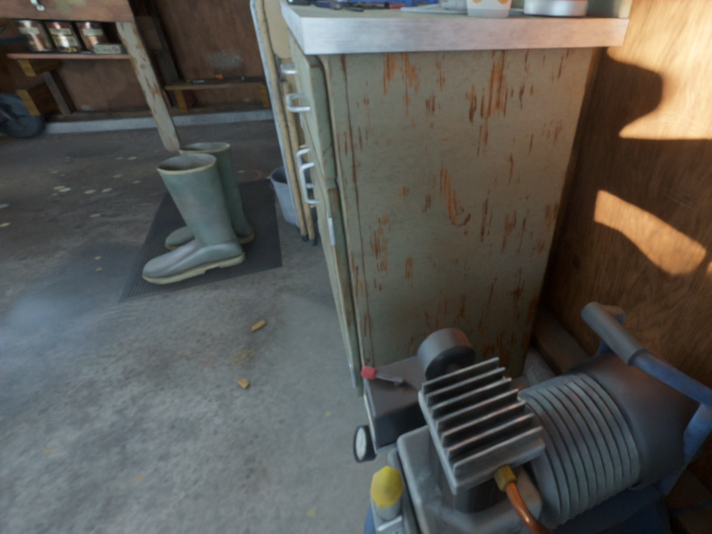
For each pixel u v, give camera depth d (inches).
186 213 44.71
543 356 35.46
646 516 19.35
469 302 28.20
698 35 21.02
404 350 28.05
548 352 34.66
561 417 16.56
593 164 30.01
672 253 24.73
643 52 24.26
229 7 95.83
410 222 22.54
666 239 24.96
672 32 22.32
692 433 16.47
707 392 14.82
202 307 43.53
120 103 97.07
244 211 62.08
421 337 28.07
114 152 82.56
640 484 16.94
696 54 21.27
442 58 18.46
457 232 24.35
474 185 23.02
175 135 82.48
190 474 28.82
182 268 46.54
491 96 20.50
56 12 66.78
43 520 26.53
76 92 93.09
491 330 31.01
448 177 22.01
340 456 29.98
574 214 33.17
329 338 40.12
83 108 94.98
